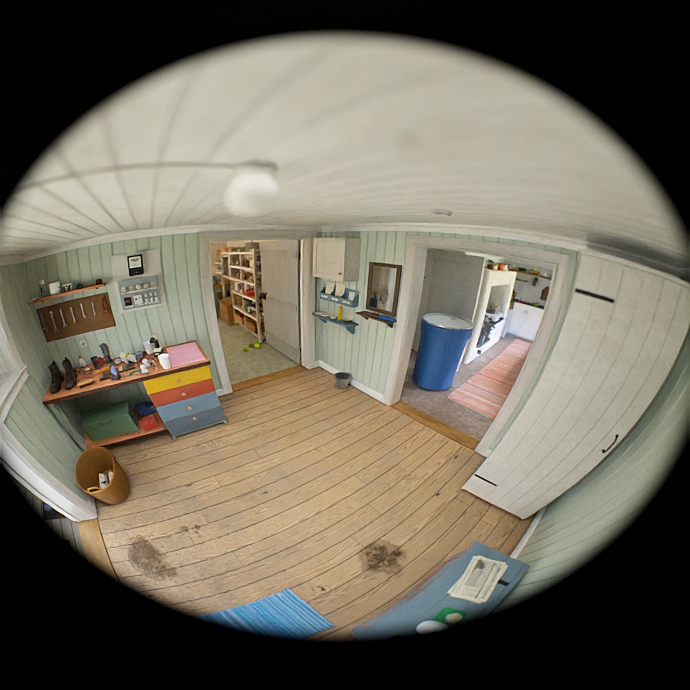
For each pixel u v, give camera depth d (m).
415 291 2.069
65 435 1.112
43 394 1.021
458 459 1.809
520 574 0.444
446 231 1.621
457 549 0.953
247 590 0.644
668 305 0.414
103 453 1.272
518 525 1.025
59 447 0.934
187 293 2.029
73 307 1.339
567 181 0.317
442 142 0.319
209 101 0.168
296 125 0.289
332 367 3.252
